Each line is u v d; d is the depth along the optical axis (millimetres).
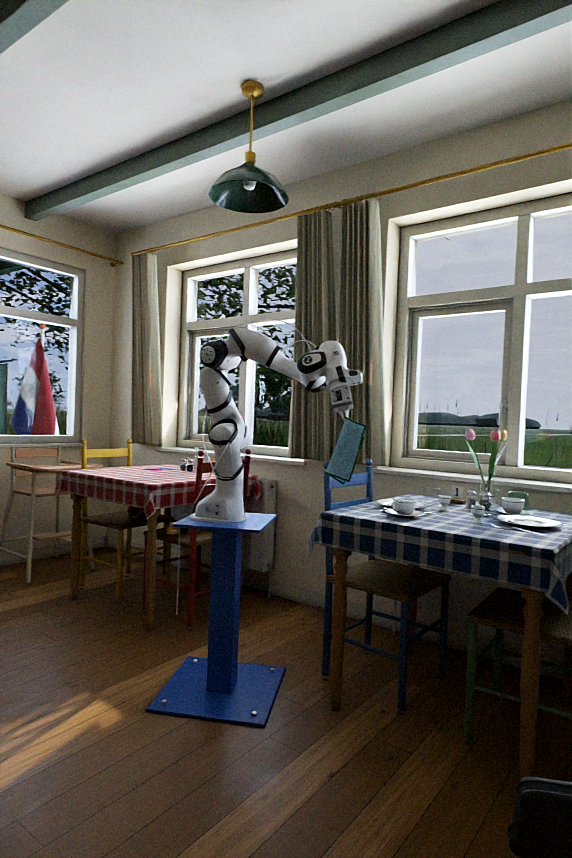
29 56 2240
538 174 2460
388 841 1438
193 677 2251
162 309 4030
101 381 4334
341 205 2876
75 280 4179
